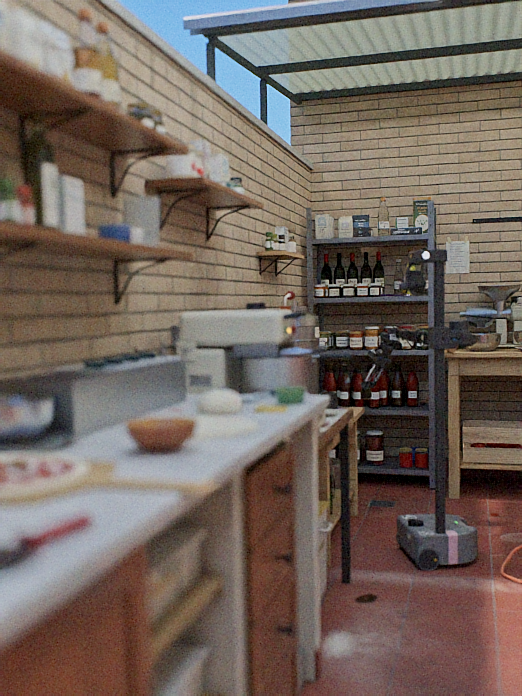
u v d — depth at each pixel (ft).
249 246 12.545
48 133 6.628
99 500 3.814
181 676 4.876
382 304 17.055
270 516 5.836
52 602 2.712
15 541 3.073
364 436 17.367
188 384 8.461
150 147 7.524
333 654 8.532
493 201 16.281
